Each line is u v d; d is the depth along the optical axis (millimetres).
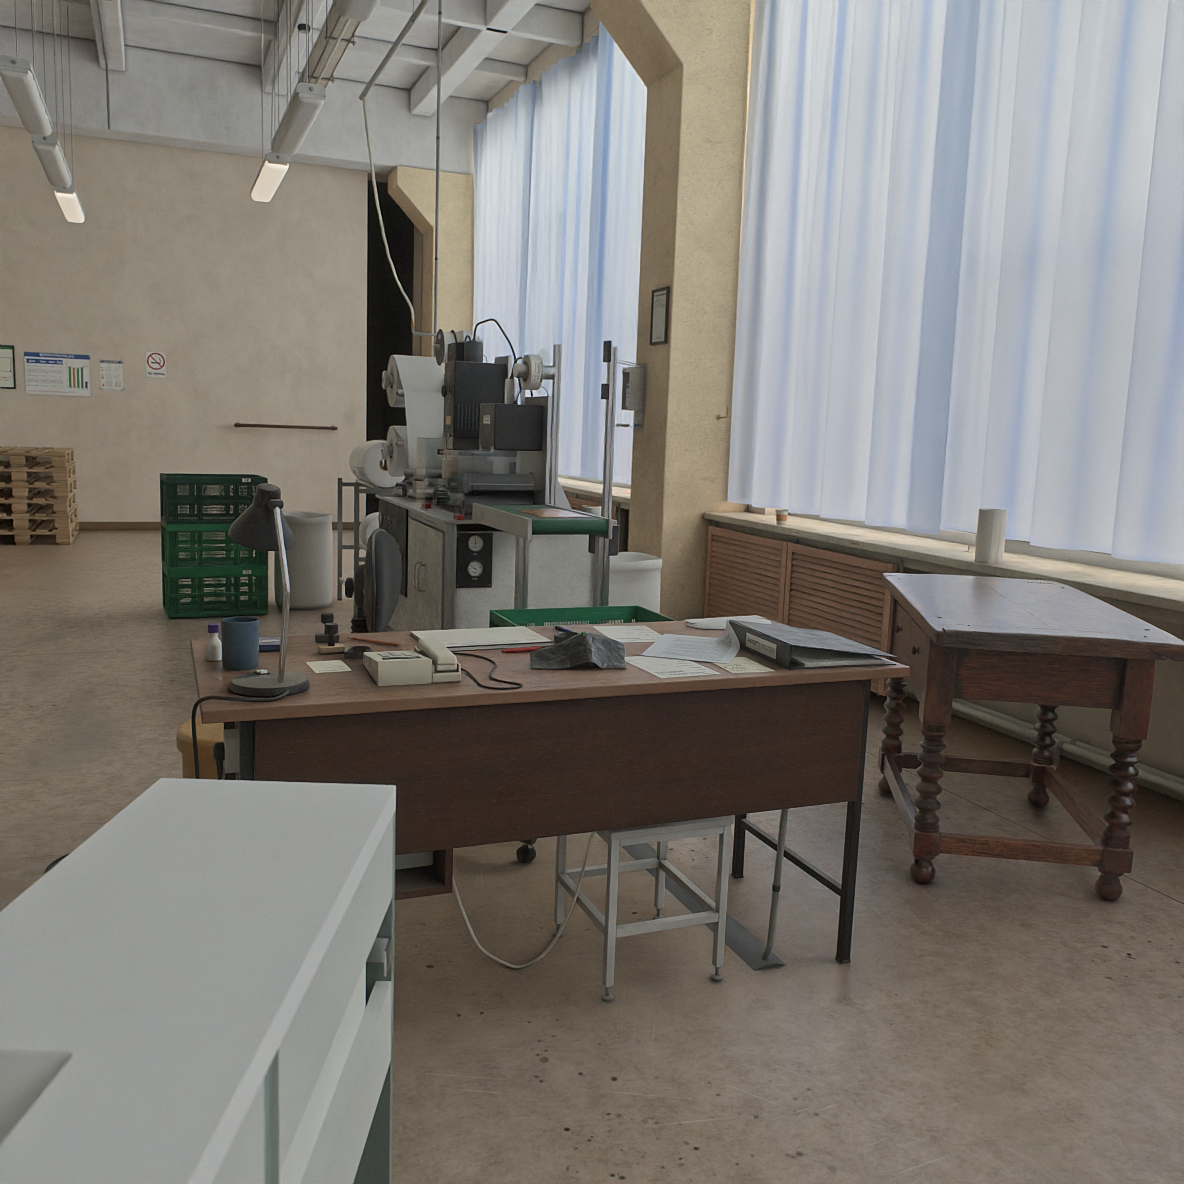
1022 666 2979
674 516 6529
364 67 10690
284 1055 784
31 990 777
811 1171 1868
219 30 9440
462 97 11558
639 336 6746
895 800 3502
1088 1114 2057
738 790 2402
